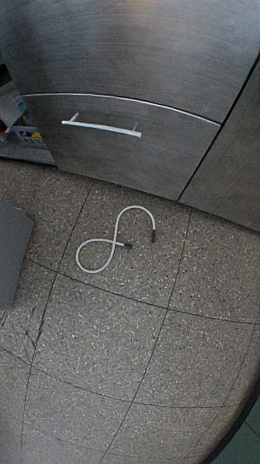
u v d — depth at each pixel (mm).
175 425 360
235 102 175
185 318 505
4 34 96
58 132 349
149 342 479
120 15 94
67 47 145
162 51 138
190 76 162
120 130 263
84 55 159
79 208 605
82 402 393
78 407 384
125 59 161
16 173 650
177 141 290
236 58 111
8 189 624
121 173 458
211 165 317
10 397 358
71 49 149
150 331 491
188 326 496
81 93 235
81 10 86
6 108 438
